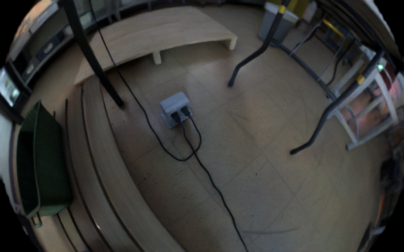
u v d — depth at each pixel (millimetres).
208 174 506
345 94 235
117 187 247
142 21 893
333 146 621
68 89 639
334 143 633
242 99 694
